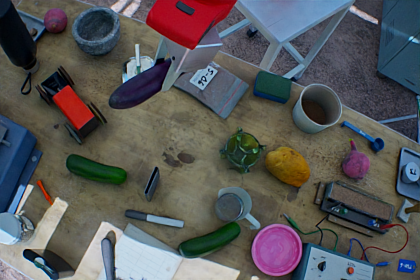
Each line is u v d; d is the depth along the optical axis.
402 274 0.785
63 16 0.830
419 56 1.633
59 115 0.797
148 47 0.896
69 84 0.823
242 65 0.918
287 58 1.914
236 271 0.739
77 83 0.832
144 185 0.775
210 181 0.801
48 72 0.830
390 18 1.915
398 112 1.922
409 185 0.875
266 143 0.853
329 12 1.097
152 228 0.745
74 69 0.844
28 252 0.572
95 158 0.777
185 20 0.344
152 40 0.905
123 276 0.694
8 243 0.584
